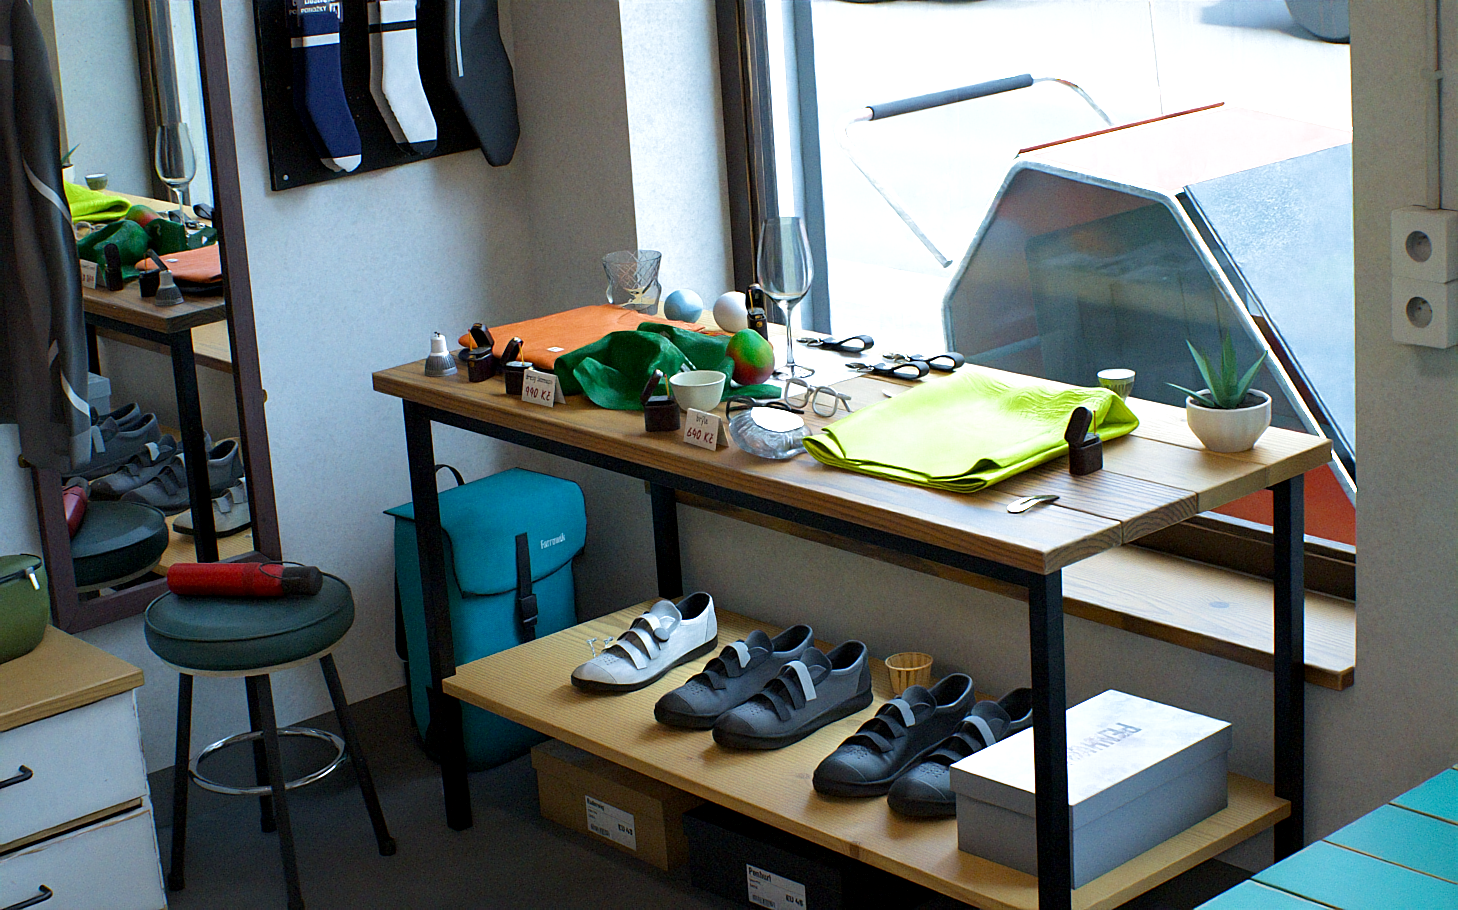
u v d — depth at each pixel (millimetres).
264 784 4370
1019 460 3414
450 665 4304
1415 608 3475
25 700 3759
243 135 4343
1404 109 3308
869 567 4277
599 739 4018
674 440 3709
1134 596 3895
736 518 4454
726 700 4043
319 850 4332
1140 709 3669
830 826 3667
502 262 4729
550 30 4578
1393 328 3349
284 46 4345
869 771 3736
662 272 4578
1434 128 3263
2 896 3775
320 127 4334
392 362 4611
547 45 4593
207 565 4132
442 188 4619
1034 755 3302
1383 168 3354
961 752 3712
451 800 4361
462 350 4199
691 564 4623
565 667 4314
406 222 4582
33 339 3658
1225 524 3969
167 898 4188
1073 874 3420
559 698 4187
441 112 4569
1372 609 3530
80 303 3586
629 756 3954
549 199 4689
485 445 4771
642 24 4461
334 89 4340
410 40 4421
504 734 4598
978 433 3572
